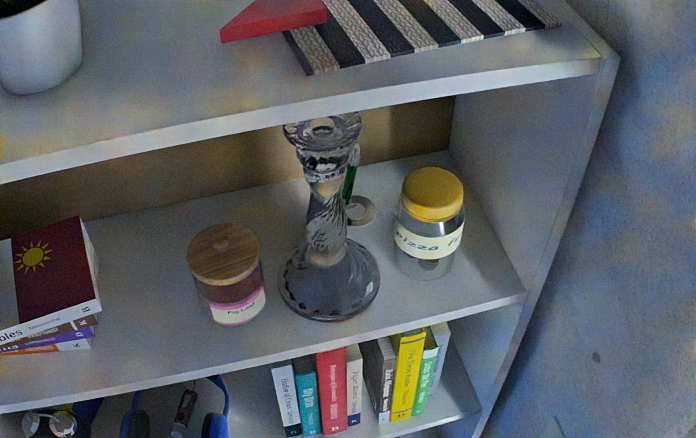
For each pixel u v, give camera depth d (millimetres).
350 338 704
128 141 433
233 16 533
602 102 523
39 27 424
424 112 841
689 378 520
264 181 857
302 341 698
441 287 743
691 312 508
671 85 480
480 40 502
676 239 516
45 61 446
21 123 444
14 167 419
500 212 769
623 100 555
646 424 602
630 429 636
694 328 506
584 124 542
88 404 941
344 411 903
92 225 818
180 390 1003
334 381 822
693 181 478
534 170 658
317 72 470
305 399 851
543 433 866
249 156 818
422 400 930
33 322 615
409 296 736
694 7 424
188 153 787
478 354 948
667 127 499
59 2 429
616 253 620
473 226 806
